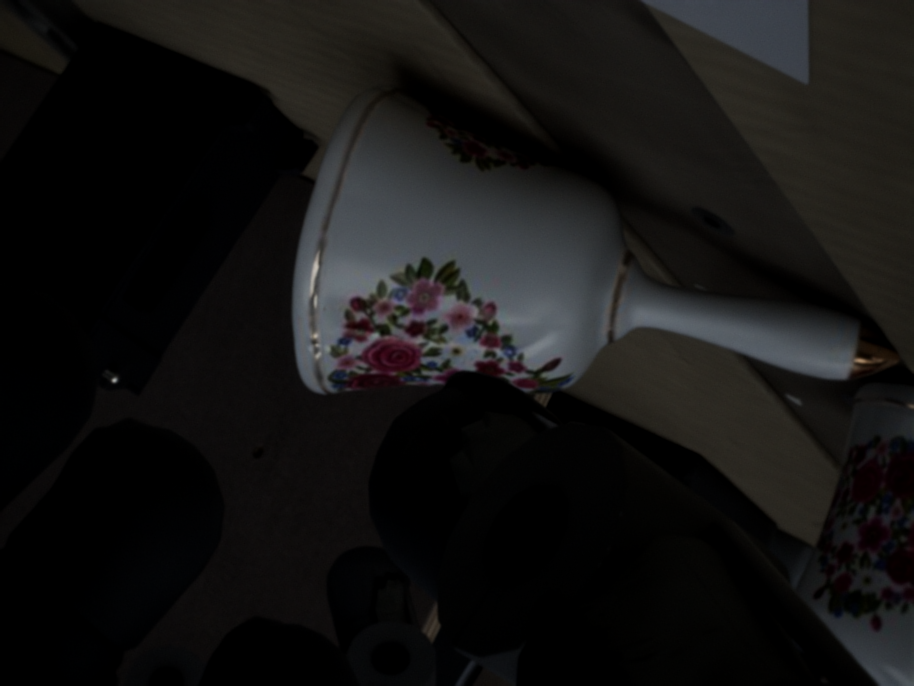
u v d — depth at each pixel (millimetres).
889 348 396
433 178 395
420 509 132
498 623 114
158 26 543
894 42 254
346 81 468
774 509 695
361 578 357
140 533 139
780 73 290
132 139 554
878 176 306
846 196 325
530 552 115
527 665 110
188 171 534
